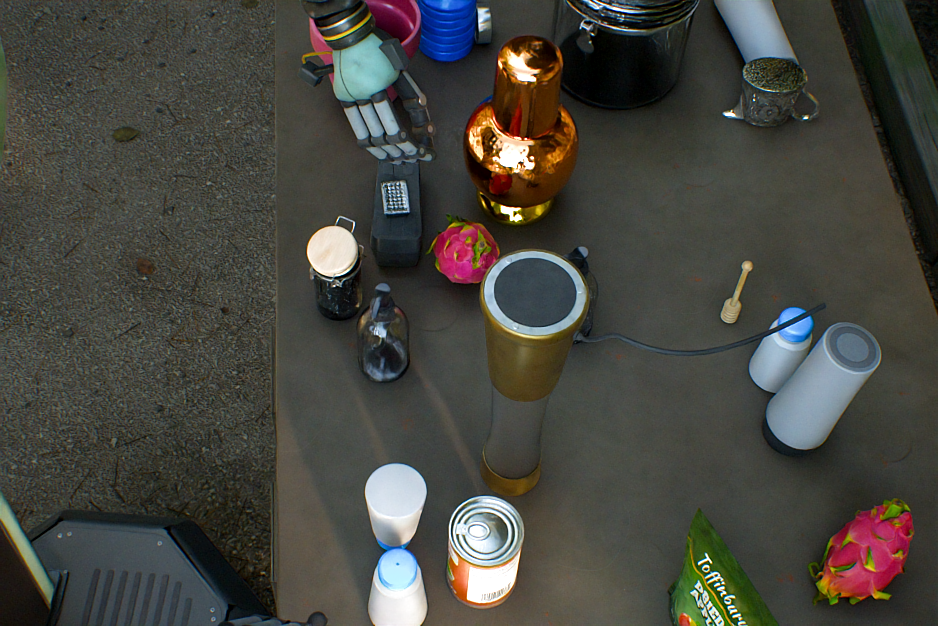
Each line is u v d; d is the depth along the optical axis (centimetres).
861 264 165.0
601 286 161.1
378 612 132.5
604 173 171.2
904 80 301.3
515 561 131.2
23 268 273.6
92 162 290.4
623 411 151.3
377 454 146.6
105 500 245.2
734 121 177.5
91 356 262.5
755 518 144.5
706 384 153.9
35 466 248.4
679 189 170.4
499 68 147.6
